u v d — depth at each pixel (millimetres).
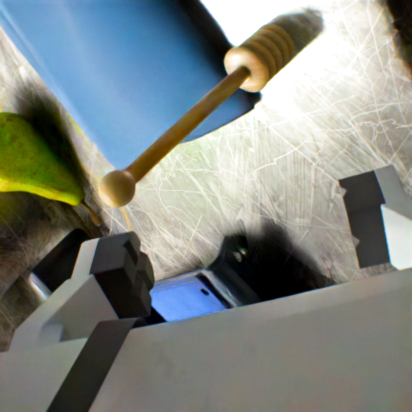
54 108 403
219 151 328
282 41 243
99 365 105
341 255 322
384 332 93
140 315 156
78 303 144
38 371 111
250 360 98
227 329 105
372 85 239
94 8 266
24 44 364
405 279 101
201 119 221
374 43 225
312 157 288
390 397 83
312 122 273
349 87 247
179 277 376
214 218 373
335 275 337
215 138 322
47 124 423
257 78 239
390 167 143
